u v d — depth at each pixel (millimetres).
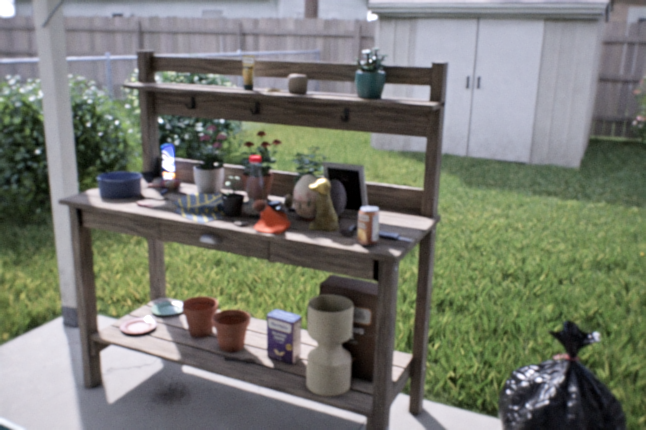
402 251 1978
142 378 2805
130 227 2412
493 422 2541
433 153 2292
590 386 2102
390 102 2212
